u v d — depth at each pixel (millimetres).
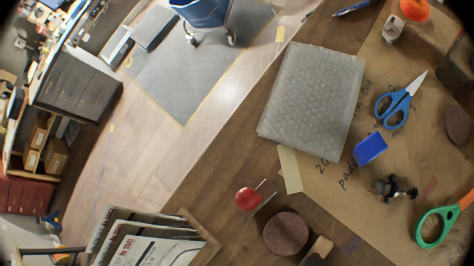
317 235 304
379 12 322
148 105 1650
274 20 1396
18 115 1299
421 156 262
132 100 1736
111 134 1762
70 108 1536
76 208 1819
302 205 322
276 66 380
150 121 1608
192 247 336
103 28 1855
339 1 357
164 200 1434
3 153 1451
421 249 231
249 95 388
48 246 1706
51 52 1187
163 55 1708
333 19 356
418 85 275
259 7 1464
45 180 1886
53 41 1221
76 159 1936
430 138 259
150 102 1648
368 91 313
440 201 234
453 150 236
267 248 327
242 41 1452
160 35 1786
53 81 1286
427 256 222
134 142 1633
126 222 262
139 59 1820
